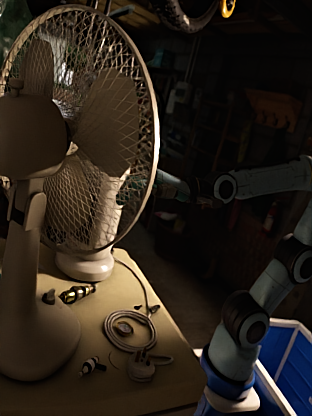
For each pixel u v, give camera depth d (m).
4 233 1.876
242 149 3.144
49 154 0.462
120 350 0.689
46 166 0.472
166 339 0.776
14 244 0.524
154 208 4.006
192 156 3.846
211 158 3.684
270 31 2.523
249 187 0.841
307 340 1.425
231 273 3.205
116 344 0.692
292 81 2.597
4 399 0.480
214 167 3.197
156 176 0.749
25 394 0.507
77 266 0.869
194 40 4.186
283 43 2.926
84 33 0.921
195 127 3.597
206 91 3.749
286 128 2.772
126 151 0.505
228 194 0.813
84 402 0.541
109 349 0.680
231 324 0.983
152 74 5.208
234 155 3.355
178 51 4.626
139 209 0.510
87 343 0.674
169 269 3.282
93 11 0.491
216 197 0.810
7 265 0.535
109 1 0.953
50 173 0.500
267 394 1.024
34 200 0.509
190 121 4.023
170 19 1.027
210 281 3.291
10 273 0.534
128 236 3.721
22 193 0.506
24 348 0.539
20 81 0.427
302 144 2.649
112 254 1.082
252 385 1.005
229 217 3.201
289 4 2.489
